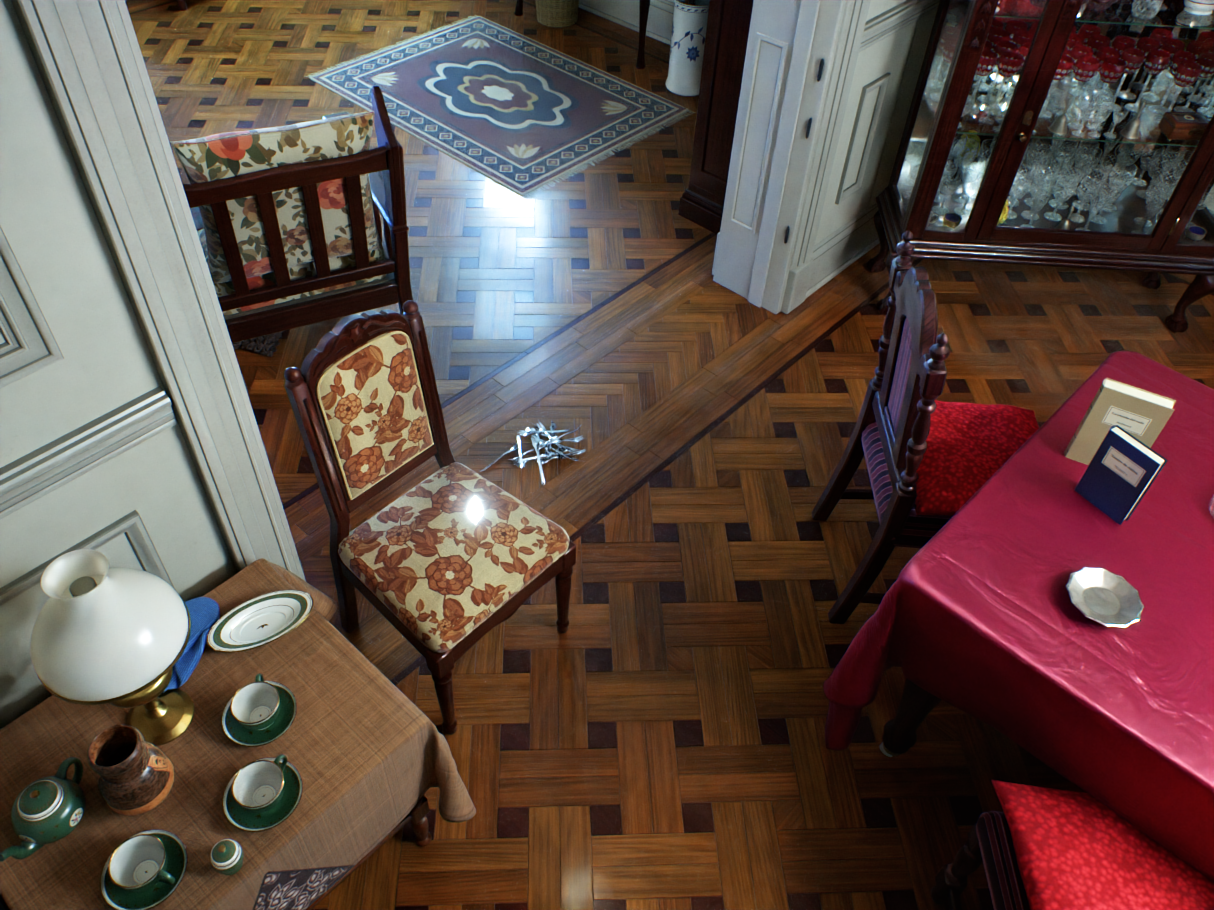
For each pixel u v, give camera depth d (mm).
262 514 2202
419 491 2507
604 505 3101
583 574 2907
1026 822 1880
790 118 3285
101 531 1899
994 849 1934
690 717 2593
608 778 2465
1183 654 1867
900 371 2410
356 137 2808
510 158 4567
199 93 4907
